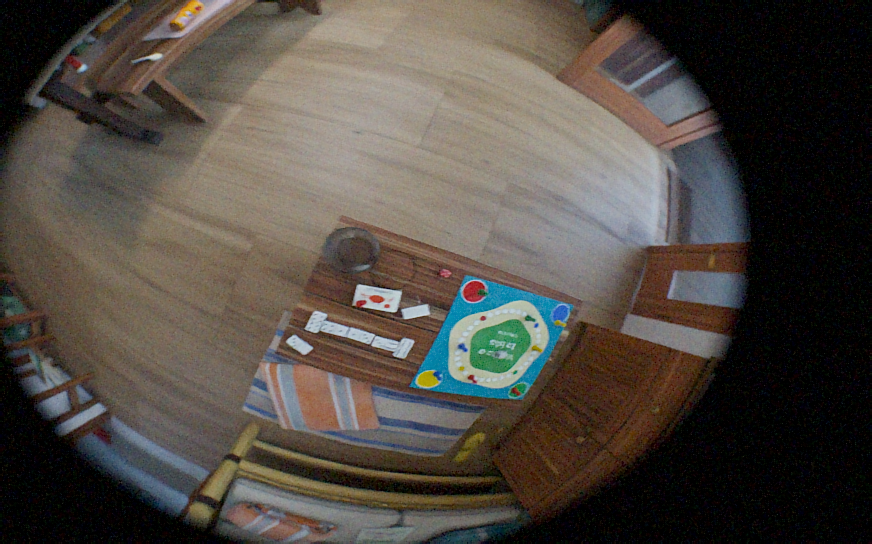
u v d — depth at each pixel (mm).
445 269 448
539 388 879
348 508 503
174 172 918
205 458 851
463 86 937
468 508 536
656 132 823
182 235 906
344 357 456
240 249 904
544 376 881
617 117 941
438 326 459
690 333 487
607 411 481
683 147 943
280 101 931
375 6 967
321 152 920
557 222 911
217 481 445
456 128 927
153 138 866
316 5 875
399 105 931
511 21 971
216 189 914
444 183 916
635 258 905
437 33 955
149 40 487
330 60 942
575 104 940
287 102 931
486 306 458
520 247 906
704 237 913
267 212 910
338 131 924
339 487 598
